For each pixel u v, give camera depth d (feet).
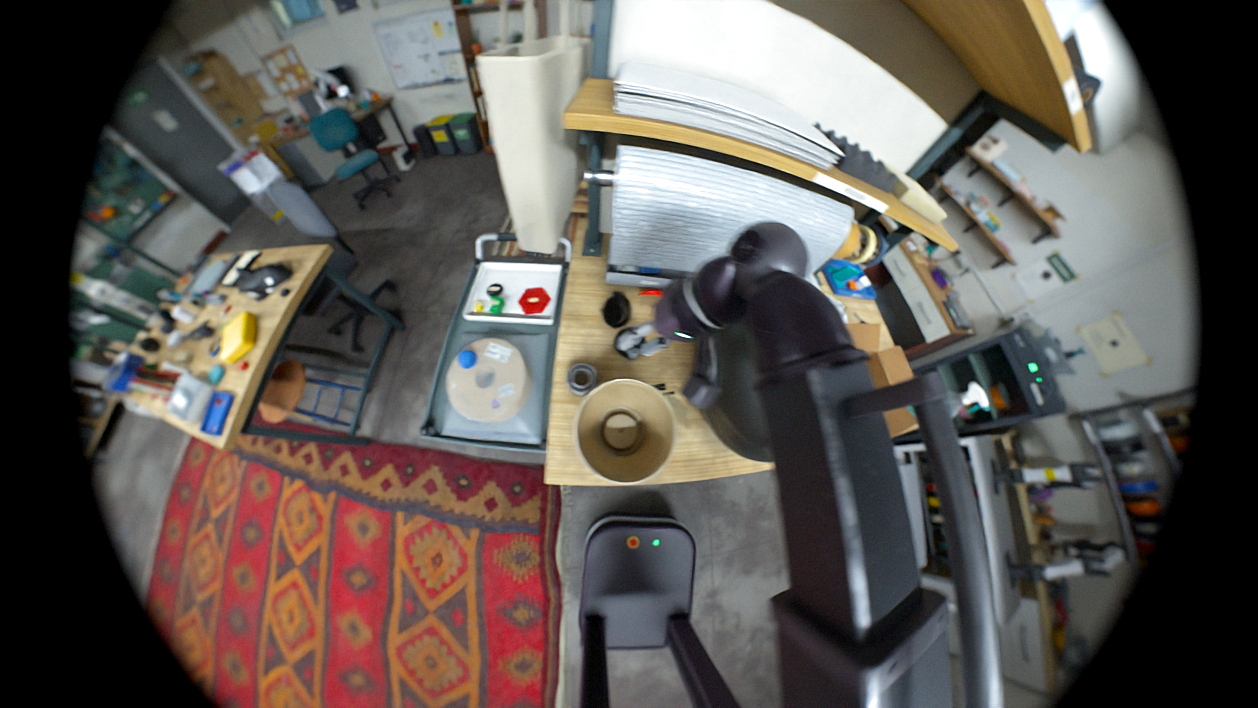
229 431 0.993
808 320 0.427
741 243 0.579
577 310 1.802
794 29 0.726
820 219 1.162
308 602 1.507
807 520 0.340
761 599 2.921
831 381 0.372
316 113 4.594
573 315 1.777
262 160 3.730
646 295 1.960
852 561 0.237
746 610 2.820
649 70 0.826
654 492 3.720
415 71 5.090
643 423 1.462
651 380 1.638
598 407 1.390
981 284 3.282
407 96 5.753
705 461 1.430
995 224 2.618
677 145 1.001
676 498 3.711
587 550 2.528
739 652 2.427
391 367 3.855
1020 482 1.557
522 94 0.691
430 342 4.258
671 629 2.021
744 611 2.810
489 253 5.509
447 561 2.605
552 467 1.289
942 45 0.534
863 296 2.438
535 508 3.301
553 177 1.109
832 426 0.335
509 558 2.846
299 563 1.752
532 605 2.543
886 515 0.265
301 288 1.919
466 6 3.536
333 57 3.680
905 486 3.388
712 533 3.473
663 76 0.784
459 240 5.579
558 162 1.096
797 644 0.248
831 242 1.262
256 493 1.938
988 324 3.138
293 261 2.009
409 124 6.677
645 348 1.113
